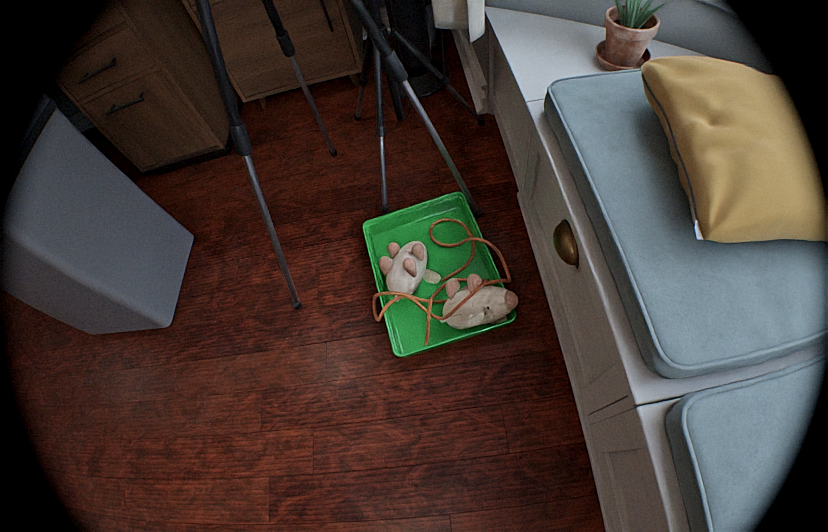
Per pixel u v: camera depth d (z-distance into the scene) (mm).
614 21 701
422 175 1188
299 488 820
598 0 780
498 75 1021
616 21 701
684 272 457
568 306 756
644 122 580
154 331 1088
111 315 970
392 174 1212
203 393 967
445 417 843
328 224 1160
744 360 406
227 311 1075
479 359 890
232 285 1115
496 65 1020
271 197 1258
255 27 1171
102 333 1096
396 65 666
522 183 948
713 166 414
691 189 442
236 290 1104
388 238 1094
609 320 507
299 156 1330
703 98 454
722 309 427
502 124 1063
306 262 1107
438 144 839
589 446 685
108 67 940
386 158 1250
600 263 546
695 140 443
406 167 1216
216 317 1072
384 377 908
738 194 390
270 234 827
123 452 923
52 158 707
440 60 1462
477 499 755
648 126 575
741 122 420
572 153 594
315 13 1160
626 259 487
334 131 1361
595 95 626
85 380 1051
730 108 431
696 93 463
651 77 528
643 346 454
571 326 745
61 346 1132
